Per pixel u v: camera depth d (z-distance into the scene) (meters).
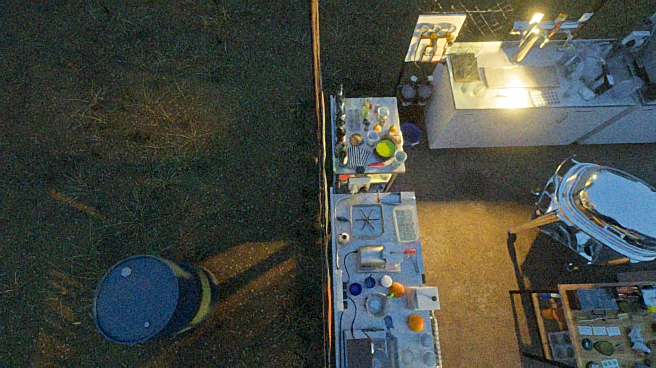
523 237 3.189
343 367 2.041
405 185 3.353
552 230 2.886
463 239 3.178
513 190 3.349
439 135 3.074
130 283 2.203
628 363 2.150
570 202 2.414
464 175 3.400
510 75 2.705
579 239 2.861
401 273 2.234
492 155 3.479
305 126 3.555
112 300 2.166
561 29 2.415
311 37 2.511
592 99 2.665
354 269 2.240
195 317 2.562
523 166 3.440
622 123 2.971
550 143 3.332
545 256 3.129
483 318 2.941
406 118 3.596
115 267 2.233
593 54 2.818
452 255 3.126
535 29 2.409
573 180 2.463
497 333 2.901
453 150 3.496
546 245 3.164
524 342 2.878
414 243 2.303
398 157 2.438
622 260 2.411
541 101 2.647
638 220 2.177
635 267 3.101
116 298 2.171
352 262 2.256
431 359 2.060
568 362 2.828
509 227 3.221
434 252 3.134
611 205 2.222
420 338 2.100
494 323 2.928
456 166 3.434
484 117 2.781
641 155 3.493
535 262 3.110
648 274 2.709
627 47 2.846
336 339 1.940
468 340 2.880
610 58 2.805
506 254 3.133
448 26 2.469
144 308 2.151
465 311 2.959
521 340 2.883
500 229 3.213
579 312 2.253
